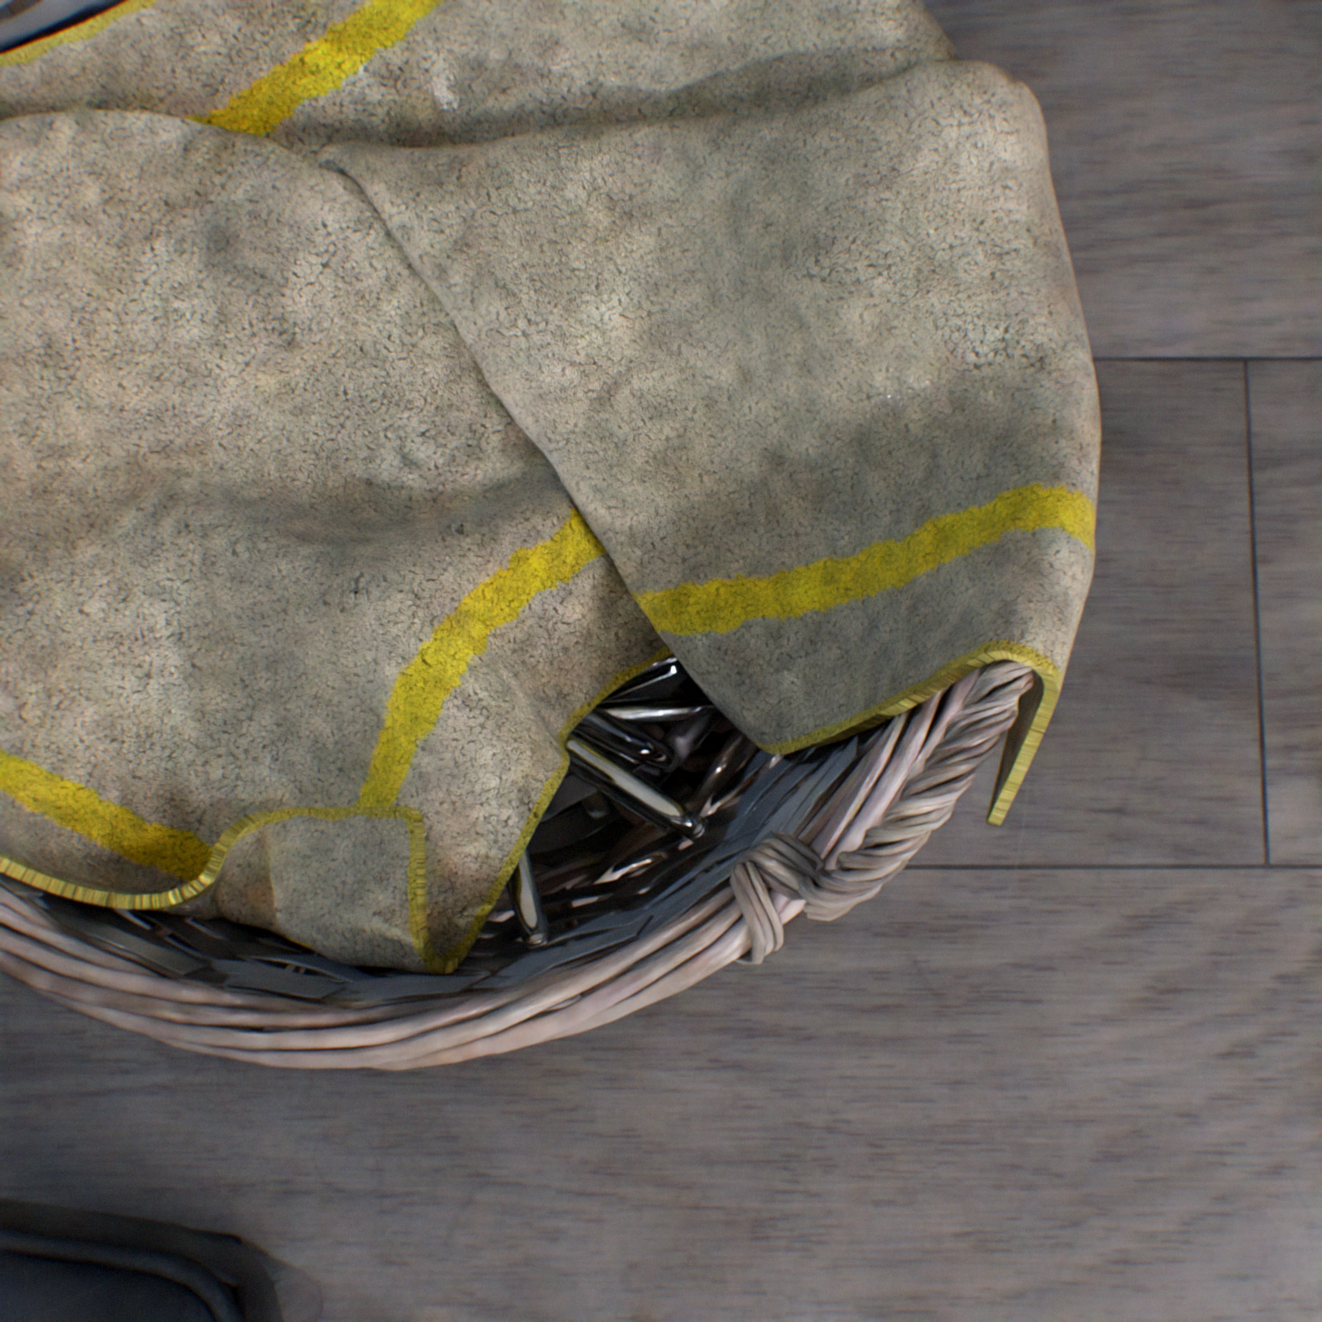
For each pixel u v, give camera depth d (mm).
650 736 807
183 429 781
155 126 767
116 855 756
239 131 799
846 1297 811
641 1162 819
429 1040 682
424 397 777
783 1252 813
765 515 762
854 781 699
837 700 730
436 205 756
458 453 786
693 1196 817
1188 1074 823
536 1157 819
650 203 766
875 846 664
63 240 761
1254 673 846
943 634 683
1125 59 885
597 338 764
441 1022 684
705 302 761
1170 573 852
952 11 889
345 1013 686
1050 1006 827
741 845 745
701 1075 824
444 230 756
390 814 725
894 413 728
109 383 768
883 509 733
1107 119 881
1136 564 853
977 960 830
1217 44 886
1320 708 844
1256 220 874
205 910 757
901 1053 824
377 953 728
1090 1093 822
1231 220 875
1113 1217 815
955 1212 815
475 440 785
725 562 761
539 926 744
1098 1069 823
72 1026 828
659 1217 816
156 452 783
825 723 732
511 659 762
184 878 763
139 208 765
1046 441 685
